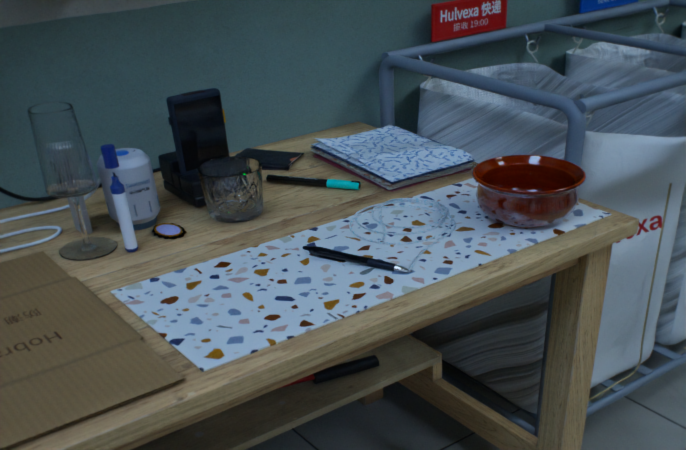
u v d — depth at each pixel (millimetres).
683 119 1452
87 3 1160
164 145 1329
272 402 1418
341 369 1465
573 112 1176
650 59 1891
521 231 1089
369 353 1543
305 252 1053
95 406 770
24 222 1169
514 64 1659
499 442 1492
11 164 1199
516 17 1658
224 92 1349
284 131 1453
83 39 1179
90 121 1239
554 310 1217
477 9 1541
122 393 787
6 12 1104
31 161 1214
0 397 788
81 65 1194
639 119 1502
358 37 1455
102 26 1186
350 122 1531
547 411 1325
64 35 1161
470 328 1637
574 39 1683
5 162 1193
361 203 1193
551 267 1047
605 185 1312
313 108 1468
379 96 1543
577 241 1062
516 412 1788
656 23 1822
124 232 1054
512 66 1661
